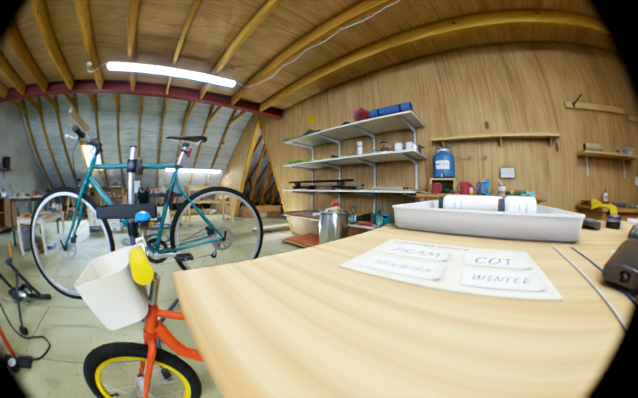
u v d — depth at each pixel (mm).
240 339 69
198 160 5576
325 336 75
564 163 763
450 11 979
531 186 1092
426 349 57
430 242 225
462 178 1672
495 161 1387
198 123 4482
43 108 1305
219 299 101
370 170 2529
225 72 2380
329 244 237
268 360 58
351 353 62
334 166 2814
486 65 1268
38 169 1962
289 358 60
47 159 2127
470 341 52
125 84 1925
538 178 1026
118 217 511
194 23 1301
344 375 51
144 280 187
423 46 1633
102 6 507
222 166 6298
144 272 188
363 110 2061
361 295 112
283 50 2002
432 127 1885
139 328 720
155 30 1197
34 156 1681
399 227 325
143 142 4018
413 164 2091
